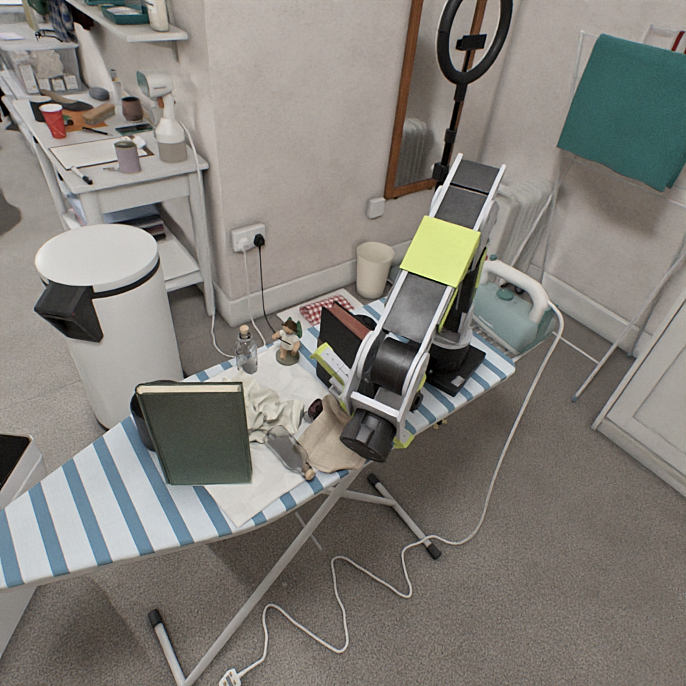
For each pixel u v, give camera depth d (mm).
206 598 1418
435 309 537
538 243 2615
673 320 1618
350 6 1759
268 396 849
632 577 1567
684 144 1456
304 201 2153
